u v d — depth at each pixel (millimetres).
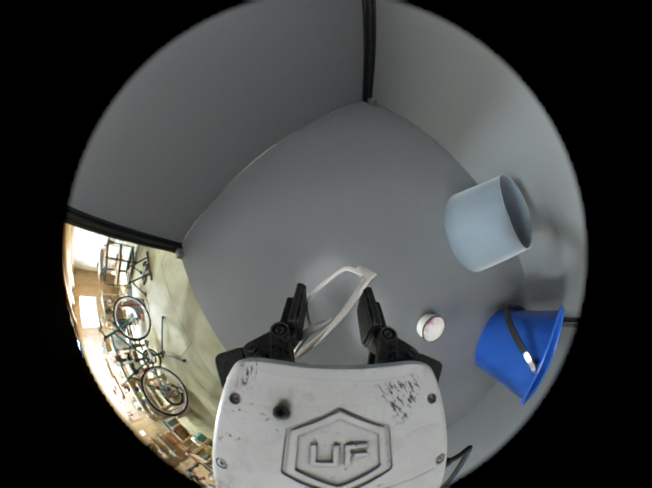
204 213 410
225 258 373
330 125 407
